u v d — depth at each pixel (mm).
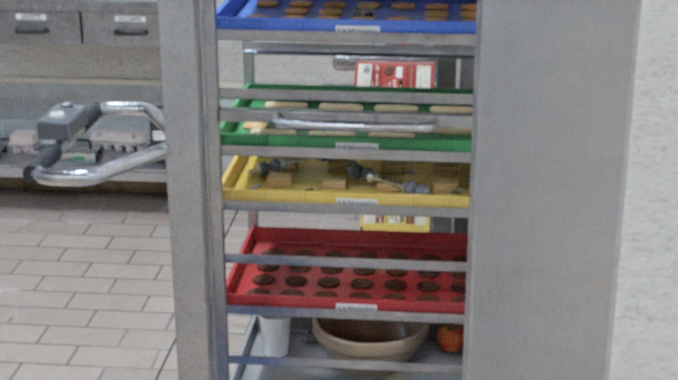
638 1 964
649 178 1798
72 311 3947
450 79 2992
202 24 2089
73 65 4832
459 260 2933
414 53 2869
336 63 3558
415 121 2465
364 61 3204
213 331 2287
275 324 2964
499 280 1059
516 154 1017
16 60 4848
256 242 3061
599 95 993
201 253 2162
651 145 1781
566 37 979
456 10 2714
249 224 3067
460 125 2459
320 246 3036
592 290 1054
